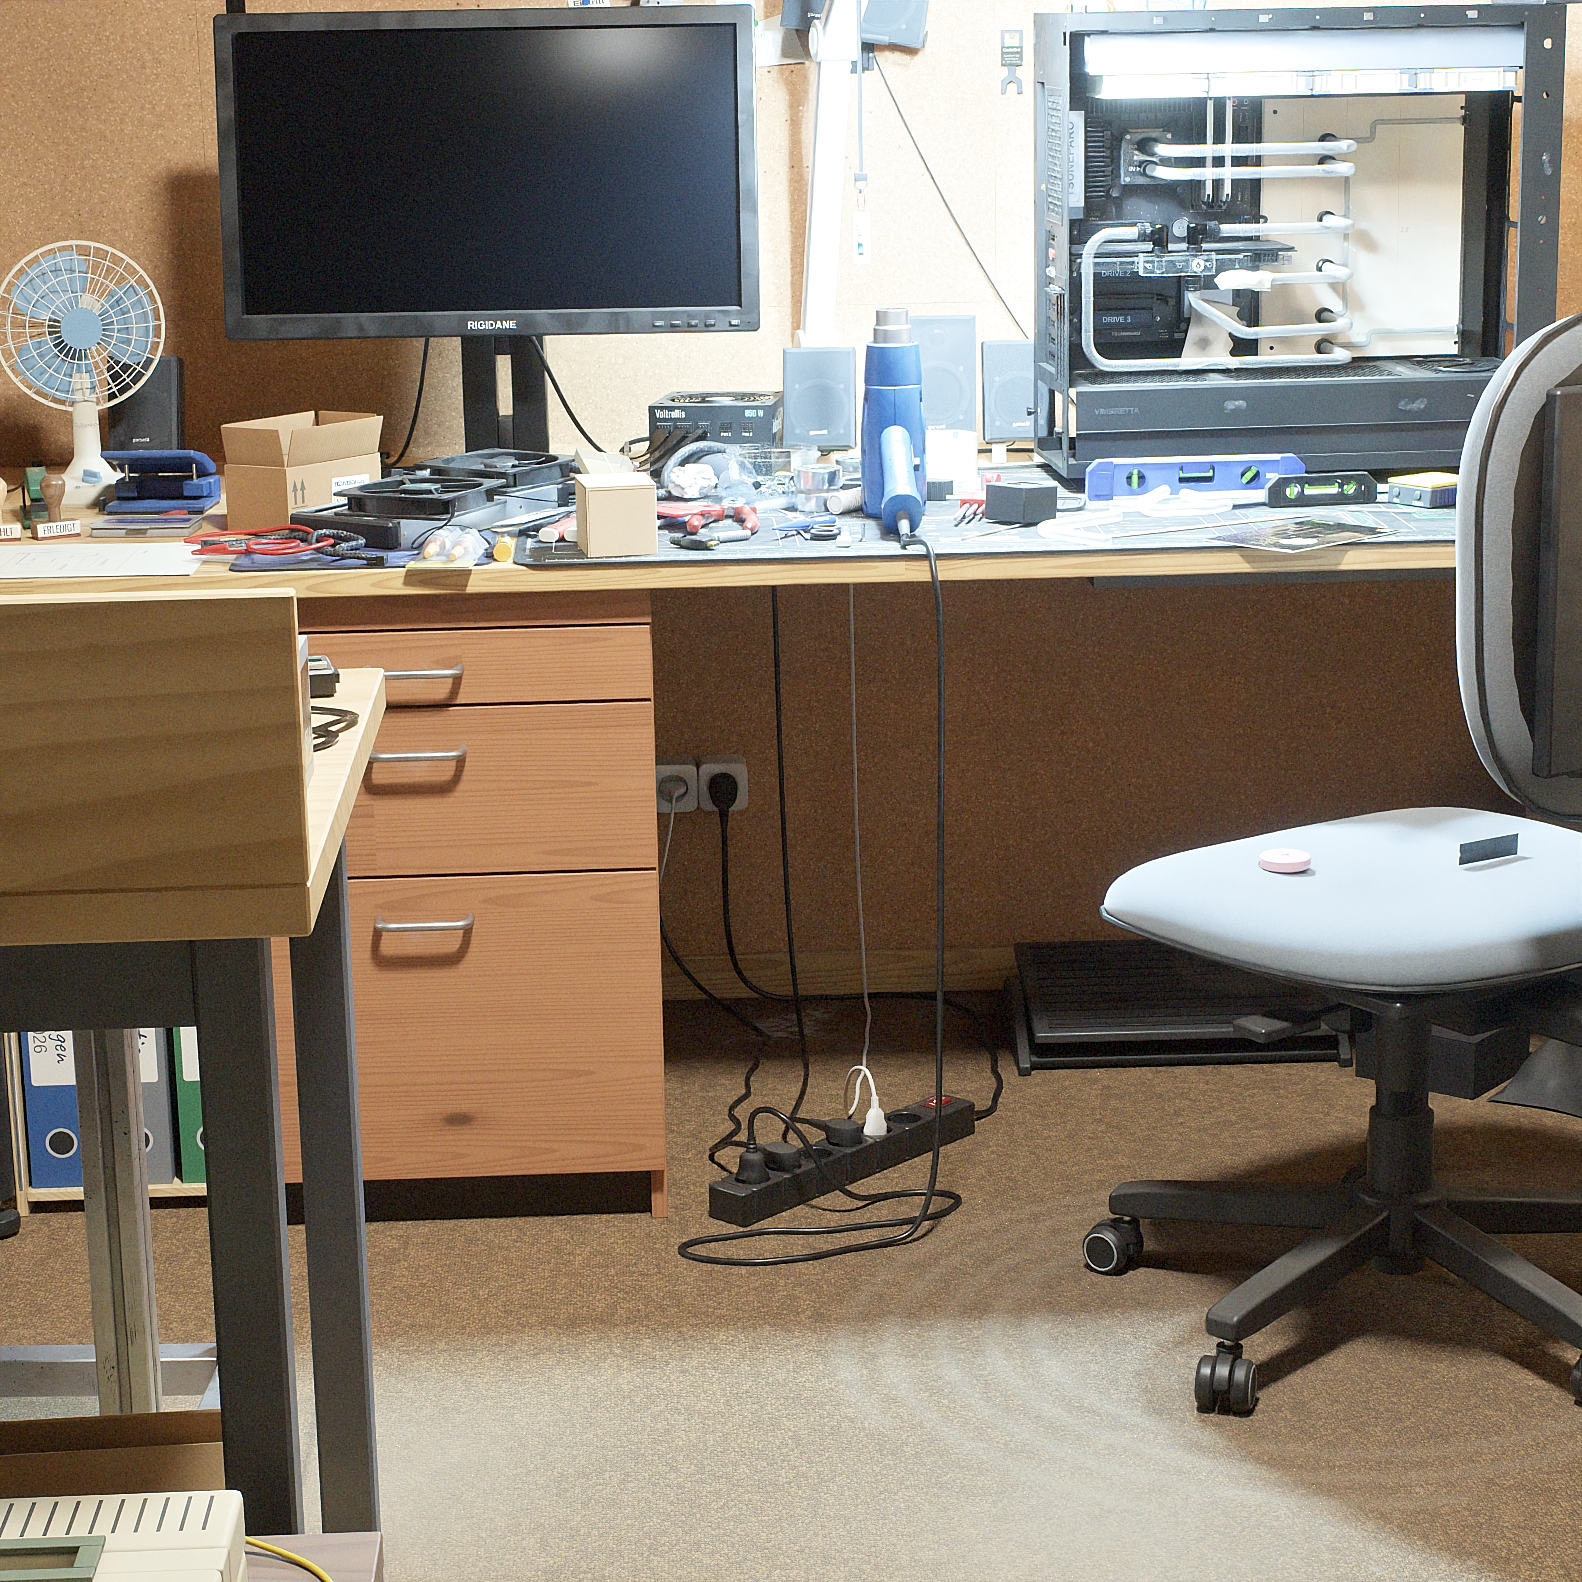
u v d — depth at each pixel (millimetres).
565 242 3853
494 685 3510
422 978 3581
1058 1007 4178
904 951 4469
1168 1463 3046
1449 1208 3345
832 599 4370
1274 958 3077
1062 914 4487
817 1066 4185
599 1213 3696
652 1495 3001
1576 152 4281
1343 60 3779
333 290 3862
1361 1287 3446
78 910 1802
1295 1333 3333
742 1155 3670
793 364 4049
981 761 4432
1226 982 4245
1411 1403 3164
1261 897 3158
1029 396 4095
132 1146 2458
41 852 1794
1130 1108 4007
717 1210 3665
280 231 3854
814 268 4173
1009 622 4389
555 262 3856
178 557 3538
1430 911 3105
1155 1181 3473
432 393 4280
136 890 1802
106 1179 2471
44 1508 1736
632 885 3568
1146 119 3939
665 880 4448
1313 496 3724
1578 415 2838
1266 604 4400
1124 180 3935
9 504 3943
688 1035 4319
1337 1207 3363
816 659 4388
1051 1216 3661
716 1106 4043
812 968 4467
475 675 3506
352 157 3842
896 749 4422
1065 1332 3346
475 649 3500
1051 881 4475
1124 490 3791
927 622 4383
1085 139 3906
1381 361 4029
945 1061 4195
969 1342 3326
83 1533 1707
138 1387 2503
